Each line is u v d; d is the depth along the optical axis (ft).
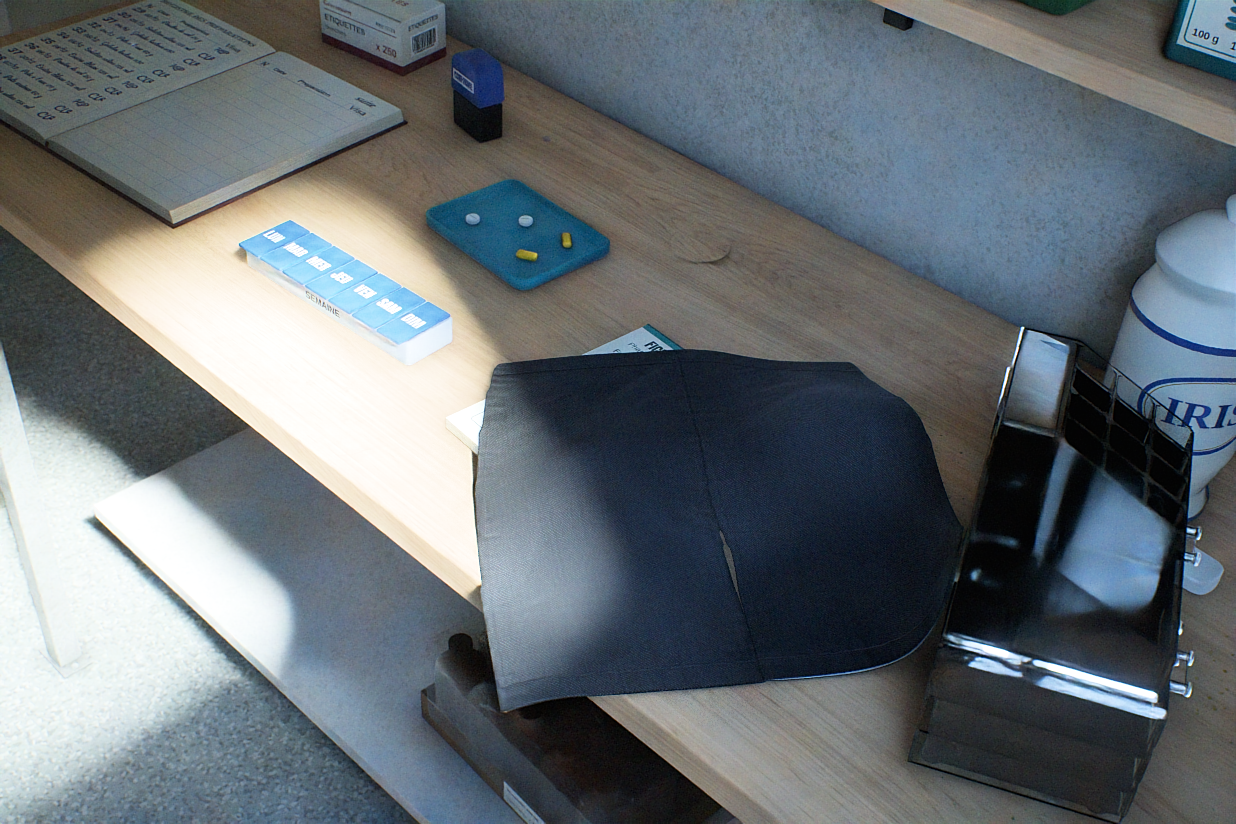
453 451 3.755
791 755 3.063
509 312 4.239
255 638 6.101
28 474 6.190
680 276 4.427
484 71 4.845
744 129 4.773
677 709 3.142
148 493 6.743
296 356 4.029
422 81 5.322
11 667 6.859
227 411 8.366
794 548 3.521
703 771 3.062
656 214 4.695
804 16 4.405
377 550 6.532
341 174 4.789
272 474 6.884
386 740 5.730
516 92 5.293
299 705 5.898
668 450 3.725
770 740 3.090
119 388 8.477
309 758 6.541
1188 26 3.063
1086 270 4.087
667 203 4.751
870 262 4.539
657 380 3.951
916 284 4.457
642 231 4.613
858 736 3.110
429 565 3.545
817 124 4.547
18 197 4.582
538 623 3.300
